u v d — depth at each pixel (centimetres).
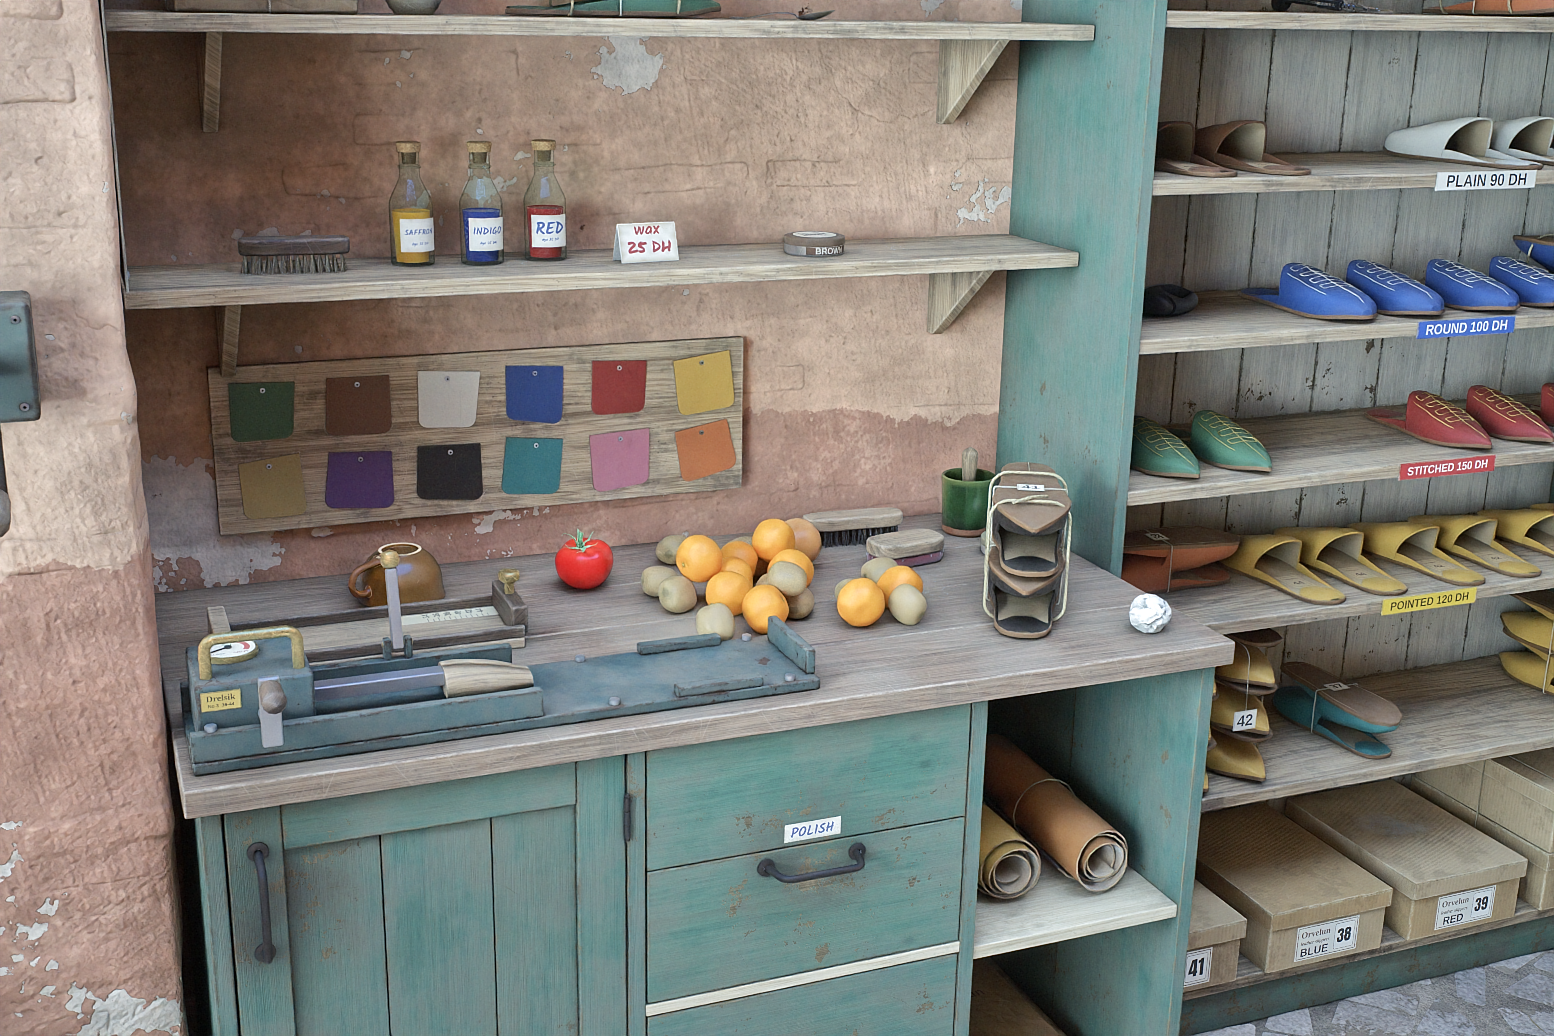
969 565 239.0
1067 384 243.5
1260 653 261.8
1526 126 267.7
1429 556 277.5
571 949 191.2
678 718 186.7
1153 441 246.3
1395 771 269.5
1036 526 207.0
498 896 186.0
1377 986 283.9
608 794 186.8
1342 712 272.6
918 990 210.4
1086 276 236.4
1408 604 260.6
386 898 181.1
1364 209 277.0
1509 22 238.1
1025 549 218.1
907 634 212.9
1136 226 224.3
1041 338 248.9
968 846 207.2
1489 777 298.1
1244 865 281.3
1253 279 272.6
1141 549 257.0
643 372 237.9
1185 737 218.2
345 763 174.3
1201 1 255.4
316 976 180.5
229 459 220.3
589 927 190.5
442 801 179.7
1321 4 241.3
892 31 218.0
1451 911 282.2
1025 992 263.7
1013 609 219.2
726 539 248.3
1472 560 276.9
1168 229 264.1
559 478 237.5
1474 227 286.6
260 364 219.0
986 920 218.5
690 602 217.3
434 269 212.1
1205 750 217.2
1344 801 304.6
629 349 236.5
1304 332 239.4
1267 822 296.2
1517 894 294.8
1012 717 259.6
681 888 193.6
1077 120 234.9
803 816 197.1
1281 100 265.4
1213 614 251.2
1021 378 255.2
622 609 219.4
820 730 194.8
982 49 231.3
